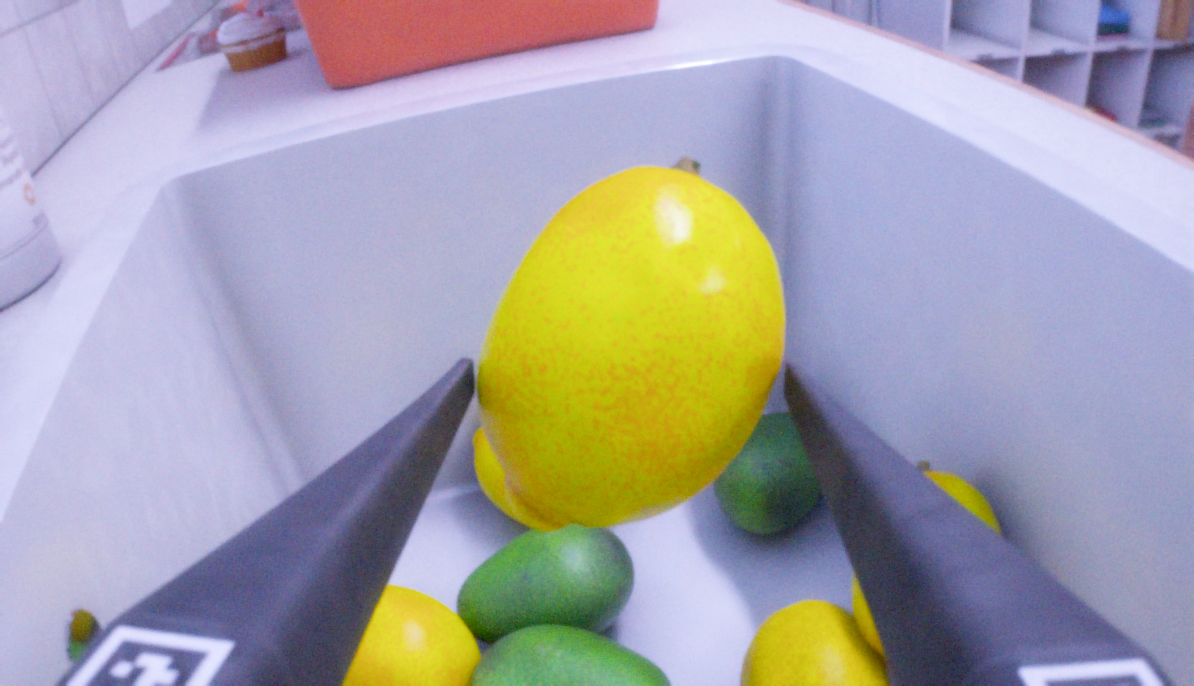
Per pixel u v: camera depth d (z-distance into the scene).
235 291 0.439
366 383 0.492
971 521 0.104
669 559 0.478
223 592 0.093
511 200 0.445
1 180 0.311
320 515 0.114
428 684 0.366
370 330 0.472
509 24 0.540
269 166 0.403
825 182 0.420
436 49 0.539
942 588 0.090
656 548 0.487
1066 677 0.070
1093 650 0.073
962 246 0.315
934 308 0.347
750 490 0.442
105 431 0.261
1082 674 0.070
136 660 0.080
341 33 0.512
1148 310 0.220
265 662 0.084
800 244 0.468
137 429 0.291
